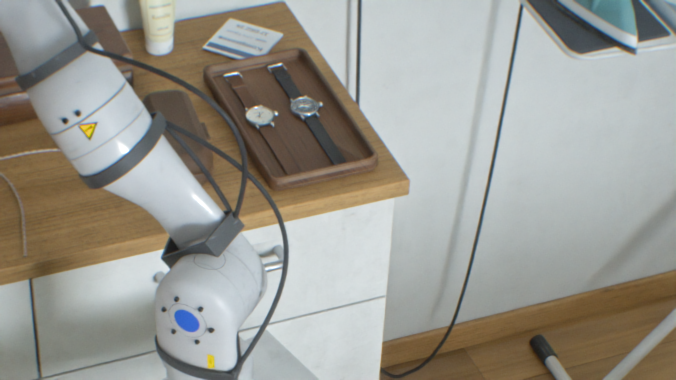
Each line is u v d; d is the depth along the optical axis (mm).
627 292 3355
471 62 2853
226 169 2346
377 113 2852
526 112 2970
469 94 2897
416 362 3260
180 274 1807
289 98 2453
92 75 1736
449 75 2855
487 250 3157
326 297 2453
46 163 2344
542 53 2896
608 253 3281
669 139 3139
